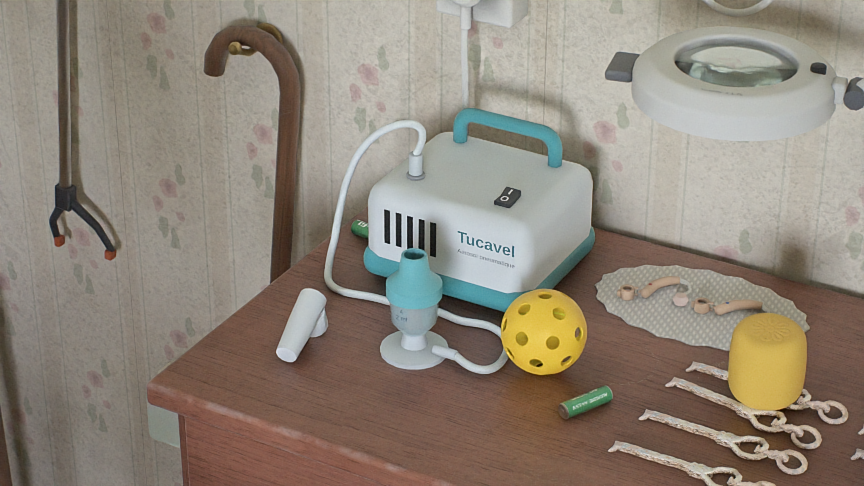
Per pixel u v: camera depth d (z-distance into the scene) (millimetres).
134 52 2165
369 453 1610
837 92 1583
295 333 1721
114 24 2162
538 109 1932
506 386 1696
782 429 1637
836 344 1757
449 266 1795
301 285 1842
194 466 1729
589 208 1852
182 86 2151
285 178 2080
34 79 2260
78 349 2425
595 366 1724
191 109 2160
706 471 1580
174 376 1708
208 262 2248
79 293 2379
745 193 1857
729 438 1619
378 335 1767
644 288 1817
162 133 2197
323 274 1860
